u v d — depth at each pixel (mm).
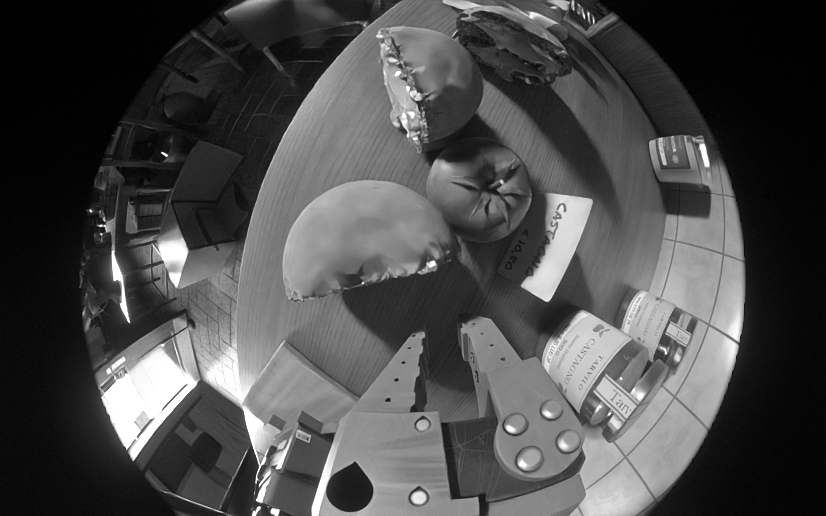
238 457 1802
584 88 93
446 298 143
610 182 123
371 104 105
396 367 77
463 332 91
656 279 151
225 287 1016
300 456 96
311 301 139
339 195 74
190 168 487
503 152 79
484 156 77
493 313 149
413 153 117
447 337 151
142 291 921
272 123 779
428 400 169
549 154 118
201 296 1017
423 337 95
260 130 779
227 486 2094
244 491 584
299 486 72
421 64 54
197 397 1197
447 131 75
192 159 462
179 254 550
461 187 84
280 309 139
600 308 158
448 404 172
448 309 145
